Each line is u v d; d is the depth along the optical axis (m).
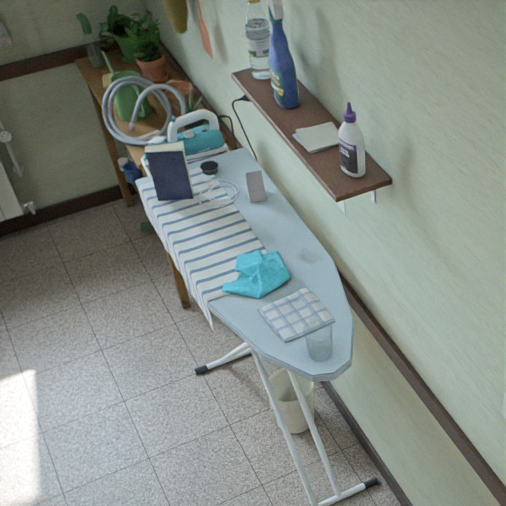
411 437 2.533
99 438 3.111
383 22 1.665
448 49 1.482
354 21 1.782
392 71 1.711
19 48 3.424
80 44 3.529
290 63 2.040
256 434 3.108
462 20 1.406
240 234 2.501
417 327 2.137
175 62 3.415
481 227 1.624
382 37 1.694
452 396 2.102
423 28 1.532
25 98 3.567
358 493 2.926
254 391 3.249
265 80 2.218
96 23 3.504
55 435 3.125
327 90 2.070
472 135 1.521
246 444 3.079
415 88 1.650
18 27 3.370
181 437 3.106
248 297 2.319
